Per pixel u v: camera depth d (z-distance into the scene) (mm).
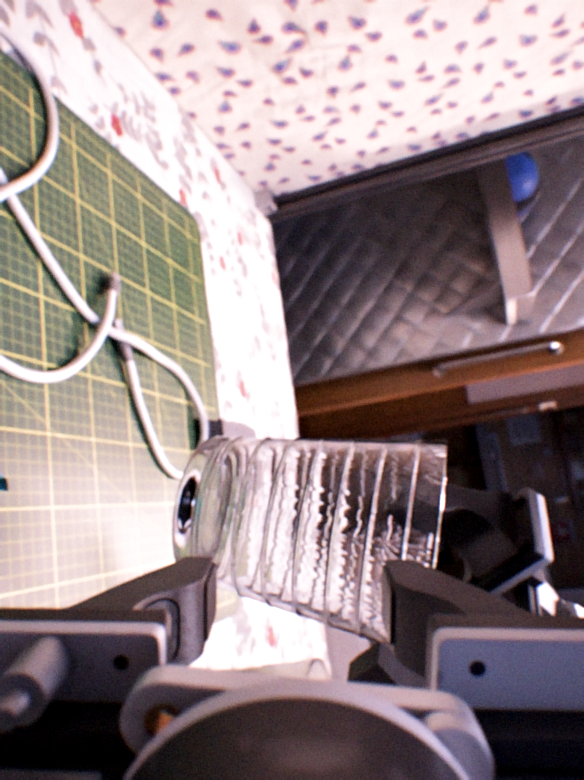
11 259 434
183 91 748
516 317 1146
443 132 900
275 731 79
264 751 75
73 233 508
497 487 5733
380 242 1310
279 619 766
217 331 753
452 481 5938
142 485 534
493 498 309
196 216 759
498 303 1198
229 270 829
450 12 681
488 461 5790
